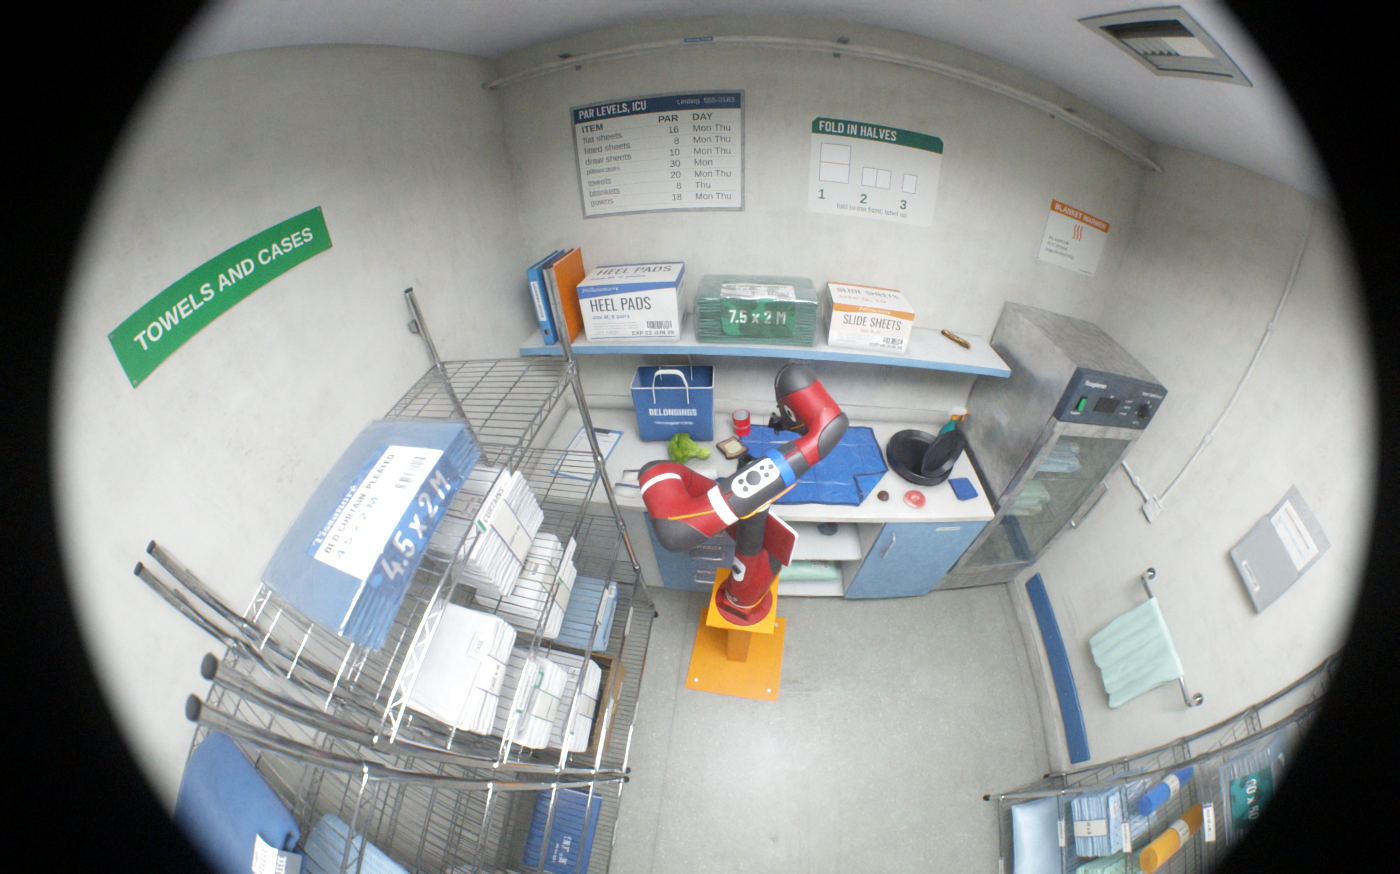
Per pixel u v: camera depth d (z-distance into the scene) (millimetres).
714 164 1142
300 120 313
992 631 1706
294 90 257
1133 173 740
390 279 744
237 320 330
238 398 355
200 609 215
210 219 206
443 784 335
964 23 524
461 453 591
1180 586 669
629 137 1086
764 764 1346
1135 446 1033
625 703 1585
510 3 479
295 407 504
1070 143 790
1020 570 1735
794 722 1498
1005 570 1724
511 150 1104
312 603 302
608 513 1561
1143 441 985
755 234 1309
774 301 1208
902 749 1315
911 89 855
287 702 158
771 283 1302
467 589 1126
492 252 1181
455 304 1035
